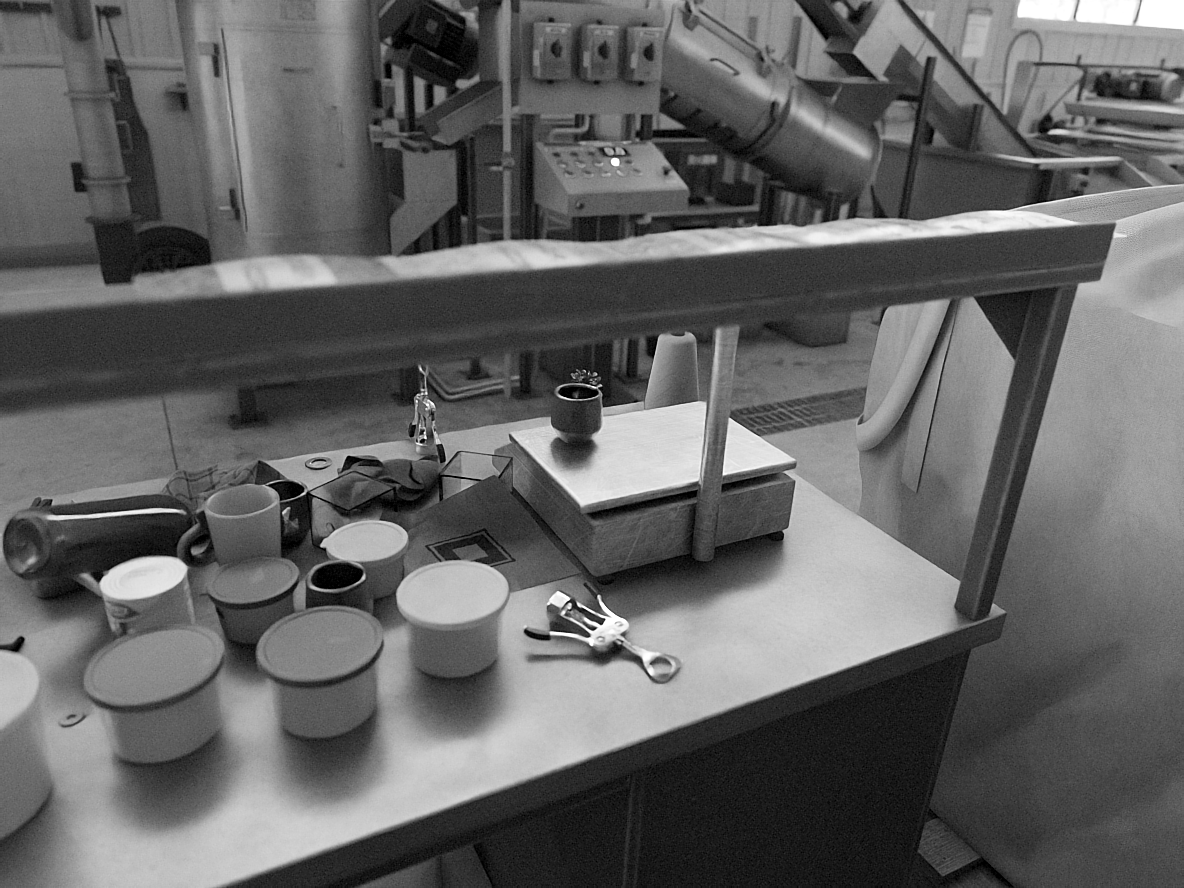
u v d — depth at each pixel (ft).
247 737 2.702
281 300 1.744
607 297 2.082
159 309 1.649
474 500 3.814
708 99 13.358
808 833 3.556
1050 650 4.489
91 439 10.957
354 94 10.737
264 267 2.007
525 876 4.187
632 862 3.093
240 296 1.706
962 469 4.926
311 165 10.678
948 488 5.032
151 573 2.894
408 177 11.948
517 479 4.090
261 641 2.723
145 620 2.806
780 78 13.909
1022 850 4.990
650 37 11.341
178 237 13.020
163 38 17.787
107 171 12.324
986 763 5.070
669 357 4.889
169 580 2.866
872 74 15.199
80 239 18.434
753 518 3.796
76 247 18.434
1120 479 4.096
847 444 11.748
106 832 2.368
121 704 2.451
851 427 12.279
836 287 2.400
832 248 2.340
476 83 12.794
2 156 17.291
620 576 3.592
